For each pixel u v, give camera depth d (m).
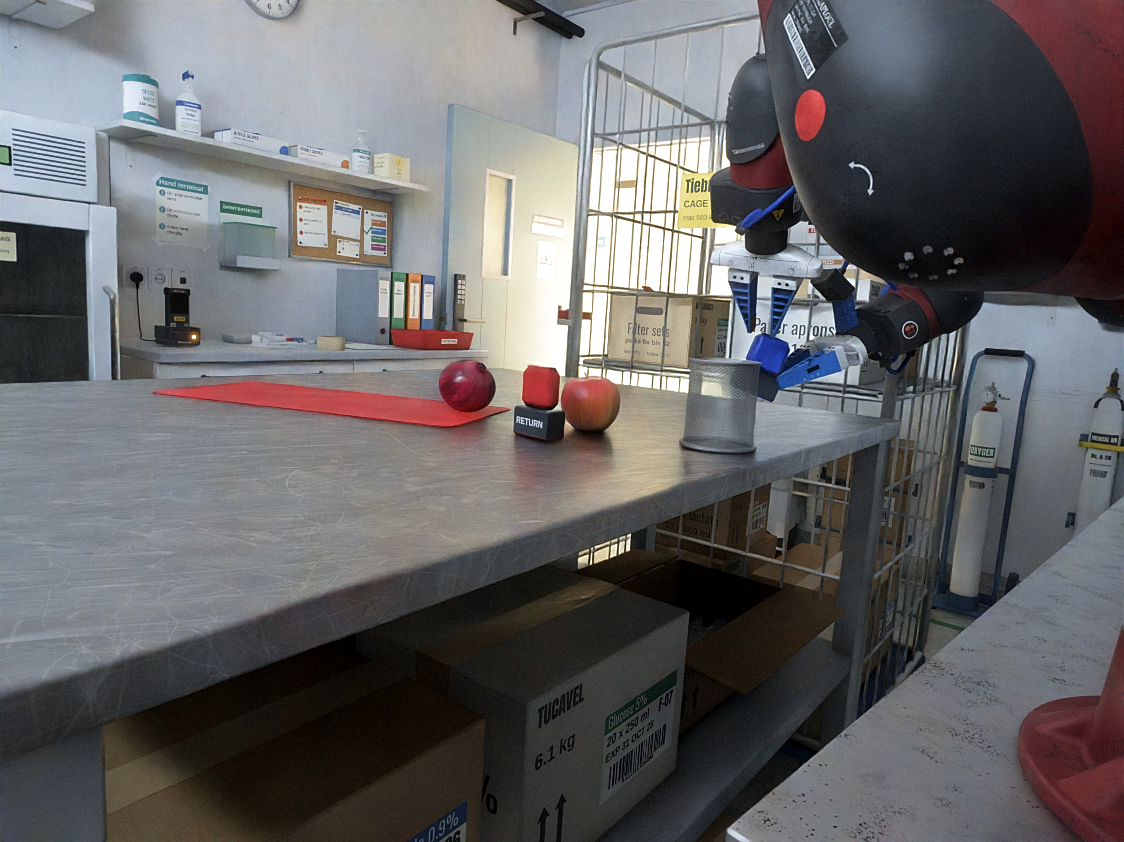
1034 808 0.362
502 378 1.544
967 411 3.176
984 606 3.005
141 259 2.708
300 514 0.504
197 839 0.473
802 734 1.658
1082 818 0.342
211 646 0.330
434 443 0.787
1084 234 0.312
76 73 2.473
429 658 0.736
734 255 0.907
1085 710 0.409
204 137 2.593
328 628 0.378
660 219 6.226
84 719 0.292
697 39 3.808
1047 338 2.980
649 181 6.264
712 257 0.931
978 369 3.138
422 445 0.772
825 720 1.319
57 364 2.269
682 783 0.899
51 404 0.880
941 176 0.292
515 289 3.928
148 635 0.317
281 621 0.356
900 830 0.340
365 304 3.214
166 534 0.446
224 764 0.549
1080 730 0.403
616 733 0.792
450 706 0.648
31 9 2.228
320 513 0.509
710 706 1.060
